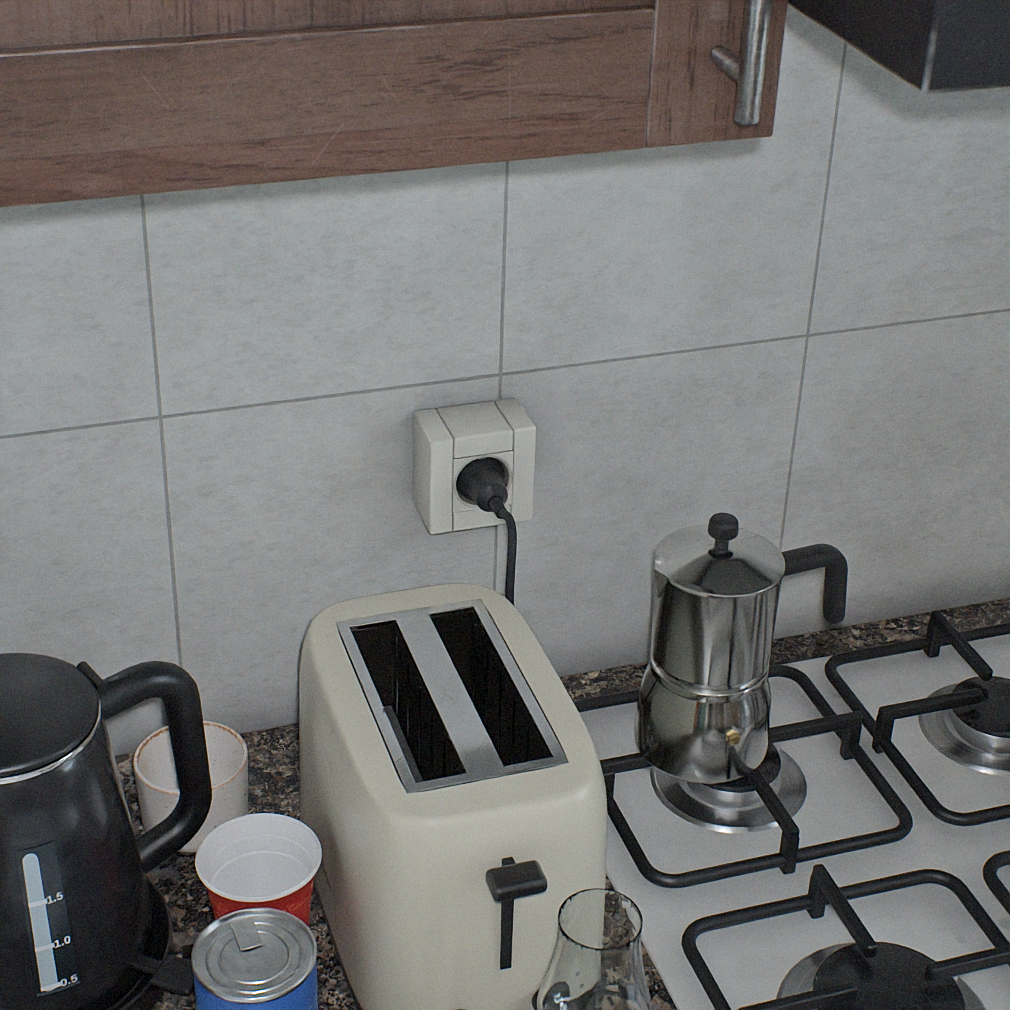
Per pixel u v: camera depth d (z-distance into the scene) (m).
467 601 1.267
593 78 0.879
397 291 1.282
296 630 1.405
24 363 1.222
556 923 1.134
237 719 1.432
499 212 1.275
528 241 1.294
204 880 1.143
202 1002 1.085
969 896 1.274
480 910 1.108
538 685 1.190
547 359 1.350
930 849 1.338
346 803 1.131
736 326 1.388
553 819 1.098
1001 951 1.196
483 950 1.125
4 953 1.116
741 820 1.354
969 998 1.212
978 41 0.783
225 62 0.819
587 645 1.506
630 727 1.448
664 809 1.367
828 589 1.324
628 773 1.401
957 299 1.441
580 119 0.888
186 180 0.842
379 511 1.373
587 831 1.113
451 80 0.857
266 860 1.208
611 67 0.879
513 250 1.294
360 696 1.174
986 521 1.575
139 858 1.191
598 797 1.118
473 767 1.117
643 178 1.297
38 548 1.298
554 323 1.336
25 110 0.802
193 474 1.306
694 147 1.297
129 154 0.827
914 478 1.524
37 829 1.086
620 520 1.449
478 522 1.346
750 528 1.496
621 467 1.423
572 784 1.108
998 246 1.427
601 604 1.488
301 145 0.850
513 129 0.880
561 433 1.388
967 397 1.496
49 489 1.276
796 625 1.568
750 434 1.446
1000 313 1.462
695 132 0.912
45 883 1.103
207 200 1.203
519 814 1.091
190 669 1.393
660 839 1.338
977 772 1.414
